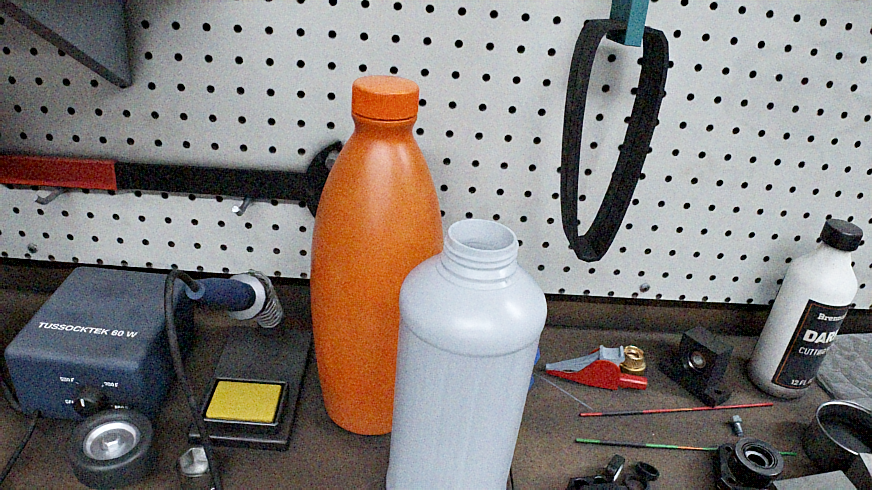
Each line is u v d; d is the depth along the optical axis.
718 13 0.471
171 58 0.484
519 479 0.461
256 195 0.534
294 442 0.476
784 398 0.559
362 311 0.418
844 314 0.512
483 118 0.513
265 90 0.499
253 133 0.516
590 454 0.489
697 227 0.566
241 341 0.562
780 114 0.512
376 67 0.491
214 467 0.337
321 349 0.458
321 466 0.458
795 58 0.488
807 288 0.510
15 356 0.426
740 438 0.513
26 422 0.462
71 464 0.390
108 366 0.431
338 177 0.402
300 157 0.528
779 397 0.560
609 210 0.491
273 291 0.501
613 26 0.409
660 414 0.536
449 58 0.488
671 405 0.547
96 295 0.496
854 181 0.544
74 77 0.489
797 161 0.534
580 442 0.500
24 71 0.485
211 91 0.504
